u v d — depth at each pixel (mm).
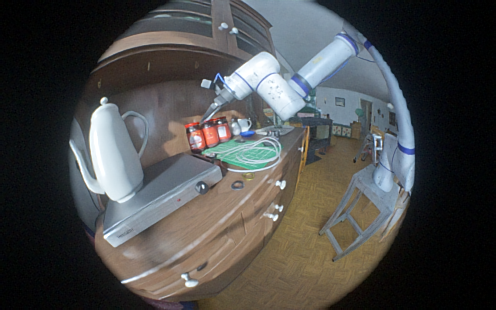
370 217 429
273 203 418
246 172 270
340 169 1439
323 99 3473
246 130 742
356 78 1096
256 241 391
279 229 830
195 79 450
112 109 77
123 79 122
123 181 106
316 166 1697
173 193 151
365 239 154
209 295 186
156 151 399
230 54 277
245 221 249
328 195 1036
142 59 107
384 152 183
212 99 582
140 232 100
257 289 329
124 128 118
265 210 355
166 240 103
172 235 114
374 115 1782
